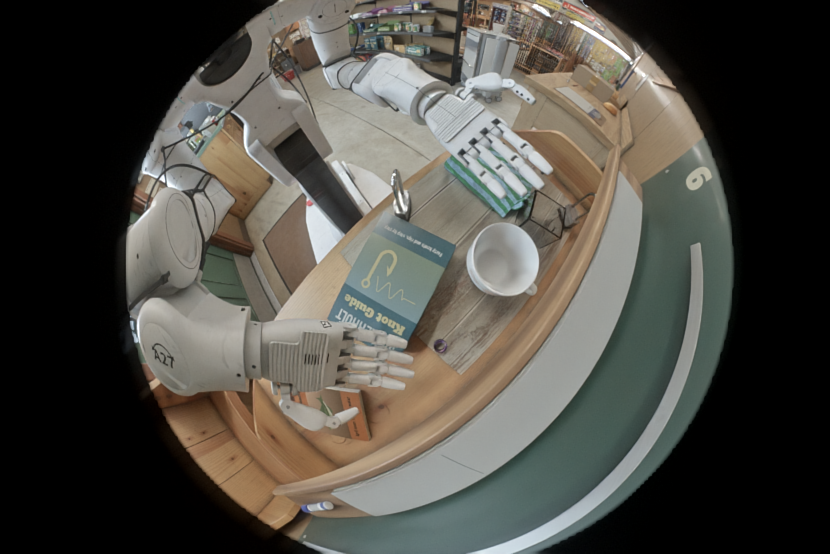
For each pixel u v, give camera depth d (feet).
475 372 1.029
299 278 3.635
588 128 1.249
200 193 0.316
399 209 1.026
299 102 0.793
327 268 1.135
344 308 0.900
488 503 0.191
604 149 1.299
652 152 0.484
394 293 0.918
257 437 0.556
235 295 2.423
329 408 0.913
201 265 0.267
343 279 1.123
